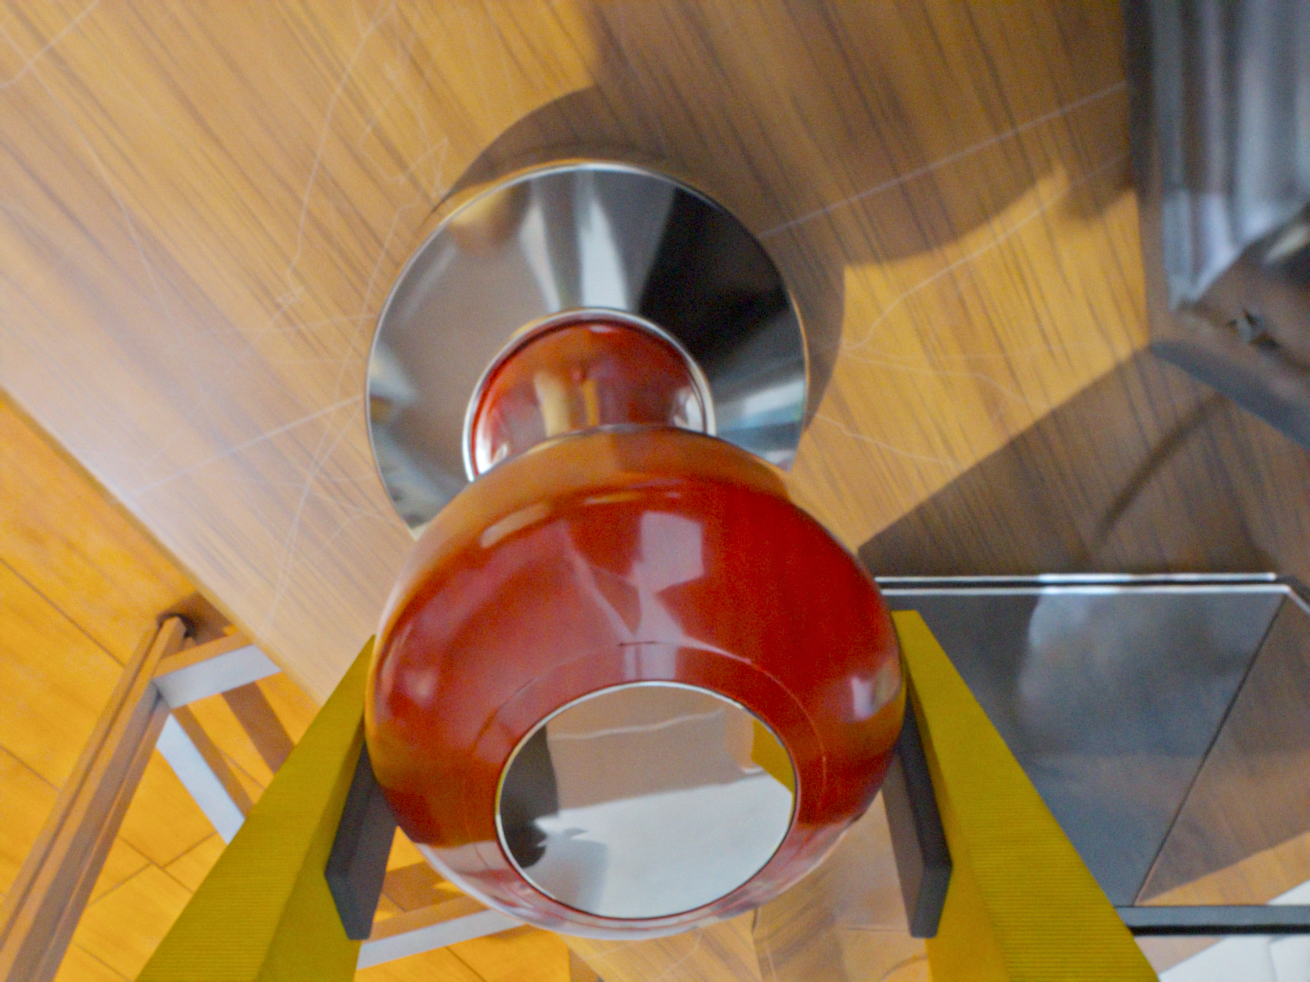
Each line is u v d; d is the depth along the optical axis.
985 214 0.138
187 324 0.145
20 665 1.158
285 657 0.178
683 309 0.126
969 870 0.074
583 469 0.074
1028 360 0.150
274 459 0.157
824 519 0.076
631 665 0.071
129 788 0.928
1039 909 0.069
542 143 0.132
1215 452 0.159
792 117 0.131
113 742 0.933
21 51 0.125
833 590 0.074
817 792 0.079
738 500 0.072
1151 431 0.157
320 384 0.150
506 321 0.126
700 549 0.071
